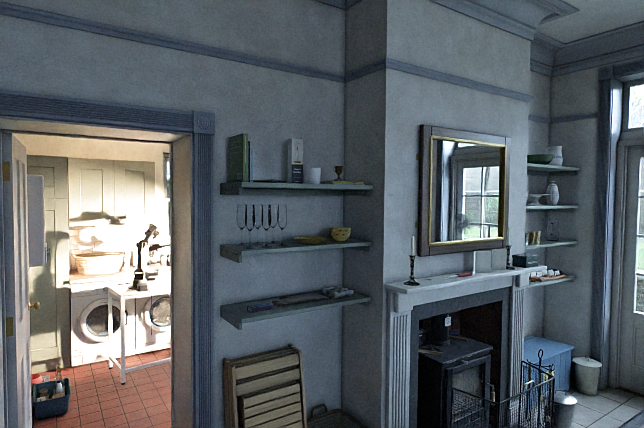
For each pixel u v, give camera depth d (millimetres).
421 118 2523
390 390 2417
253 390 2234
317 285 2623
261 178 2376
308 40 2516
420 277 2573
